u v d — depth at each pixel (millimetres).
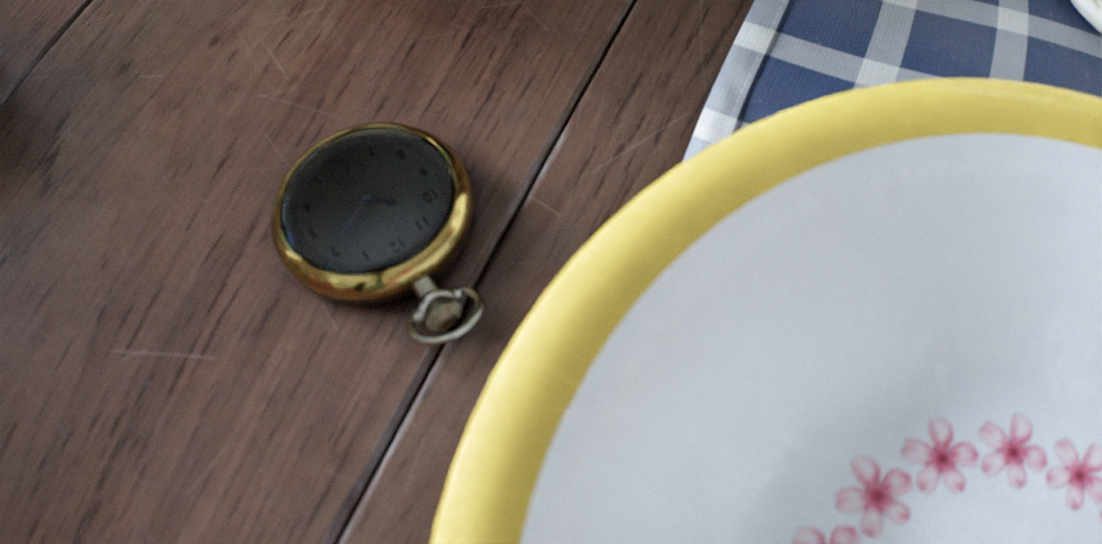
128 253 211
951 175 168
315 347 197
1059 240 170
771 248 162
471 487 132
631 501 148
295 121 230
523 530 131
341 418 189
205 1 256
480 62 238
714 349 160
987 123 166
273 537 175
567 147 223
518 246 209
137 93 238
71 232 215
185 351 197
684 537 156
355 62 240
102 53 248
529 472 135
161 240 213
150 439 186
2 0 265
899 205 168
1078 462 170
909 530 166
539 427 138
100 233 215
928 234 171
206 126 231
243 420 189
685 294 155
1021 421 176
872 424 177
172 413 190
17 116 237
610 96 231
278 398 191
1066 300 174
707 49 239
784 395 171
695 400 158
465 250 209
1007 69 233
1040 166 166
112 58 246
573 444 140
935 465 172
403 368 194
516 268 206
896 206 168
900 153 166
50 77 244
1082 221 168
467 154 223
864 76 232
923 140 166
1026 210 170
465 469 134
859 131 164
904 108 166
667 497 154
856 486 171
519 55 239
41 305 204
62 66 246
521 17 247
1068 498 167
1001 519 166
